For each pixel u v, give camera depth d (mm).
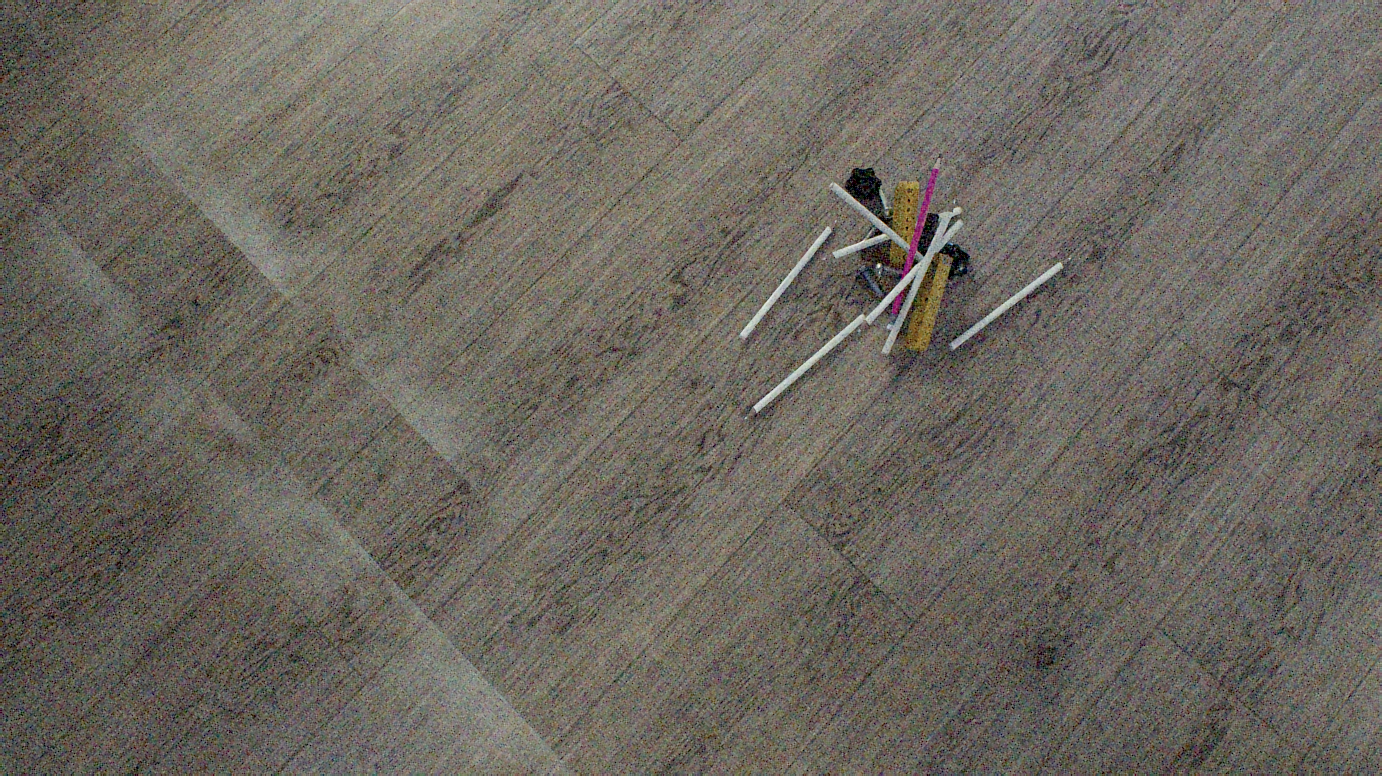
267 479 809
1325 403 817
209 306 846
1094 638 772
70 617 782
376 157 880
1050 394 821
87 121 890
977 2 914
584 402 823
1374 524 792
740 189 869
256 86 898
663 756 753
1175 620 775
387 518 800
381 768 753
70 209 869
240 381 829
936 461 808
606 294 846
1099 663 767
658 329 838
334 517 801
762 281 848
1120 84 892
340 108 892
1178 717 757
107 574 791
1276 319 835
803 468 807
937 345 832
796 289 846
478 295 847
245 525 799
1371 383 821
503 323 840
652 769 751
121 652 775
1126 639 772
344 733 759
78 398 827
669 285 848
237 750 757
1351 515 794
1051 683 764
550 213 865
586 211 865
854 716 759
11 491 808
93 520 801
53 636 779
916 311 815
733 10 914
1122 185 867
